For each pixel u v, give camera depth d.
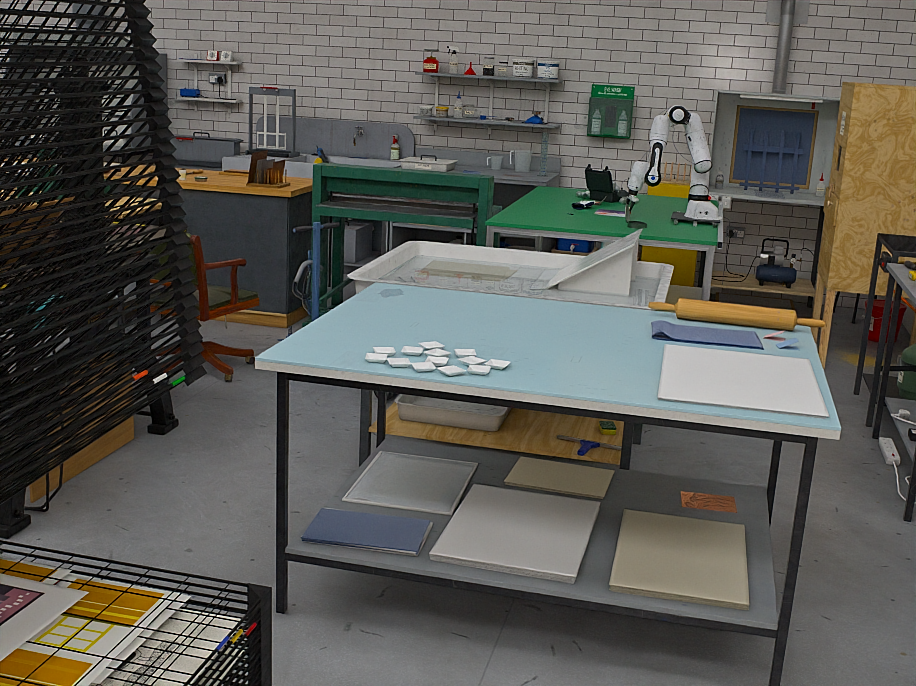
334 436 5.159
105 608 2.304
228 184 6.936
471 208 6.773
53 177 1.824
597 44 8.513
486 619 3.568
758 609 3.226
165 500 4.346
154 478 4.556
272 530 4.134
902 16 7.944
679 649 3.441
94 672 2.099
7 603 2.290
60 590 2.358
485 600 3.692
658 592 3.265
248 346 6.588
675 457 5.117
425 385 3.160
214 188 6.888
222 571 3.793
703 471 4.959
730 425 2.977
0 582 2.376
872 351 7.246
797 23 8.125
